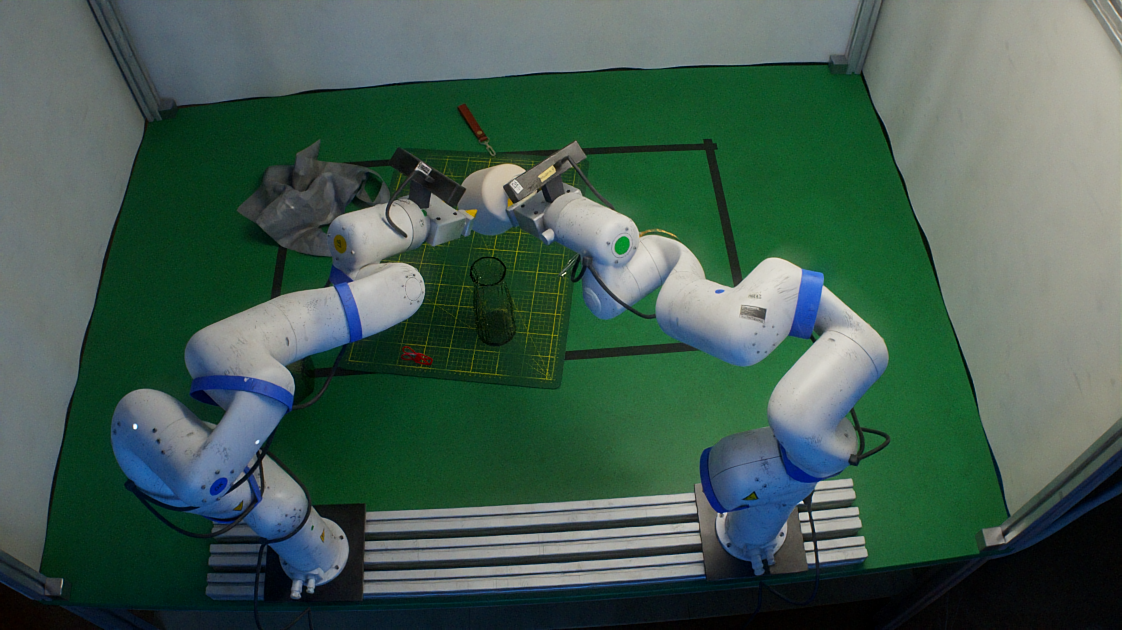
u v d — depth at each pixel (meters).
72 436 1.656
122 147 2.003
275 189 1.895
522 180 1.212
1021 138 1.408
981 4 1.493
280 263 1.877
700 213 1.923
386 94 2.155
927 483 1.567
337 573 1.451
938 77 1.722
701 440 1.632
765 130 2.058
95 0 1.797
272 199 1.910
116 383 1.722
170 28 1.951
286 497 1.219
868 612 2.154
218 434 0.931
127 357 1.756
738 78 2.158
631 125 2.072
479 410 1.676
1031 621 2.108
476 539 1.497
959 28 1.597
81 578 1.493
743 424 1.647
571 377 1.711
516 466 1.613
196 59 2.039
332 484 1.598
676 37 2.100
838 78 2.157
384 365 1.731
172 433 0.944
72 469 1.616
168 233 1.935
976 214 1.612
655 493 1.577
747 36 2.104
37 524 1.514
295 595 1.404
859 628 2.133
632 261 1.215
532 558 1.501
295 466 1.619
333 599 1.434
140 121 2.109
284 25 1.987
